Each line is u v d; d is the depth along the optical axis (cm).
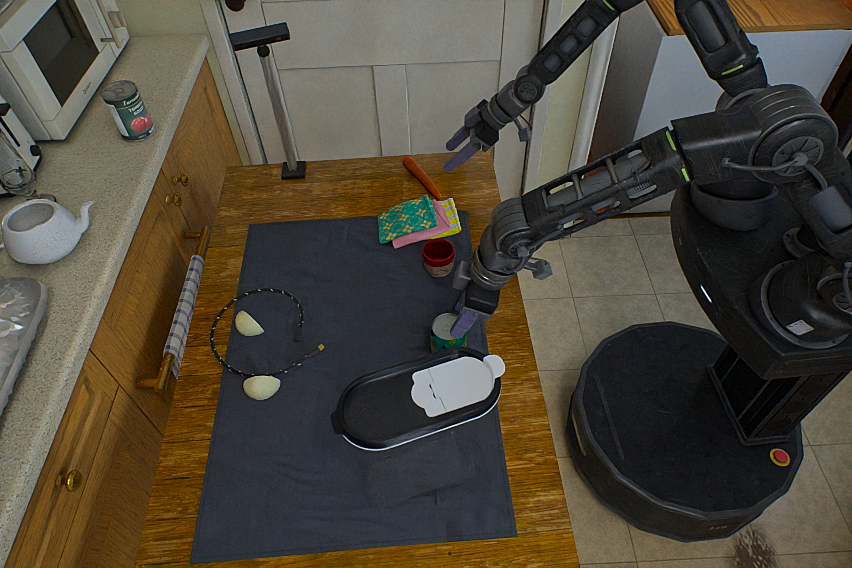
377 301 125.1
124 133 130.9
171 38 162.5
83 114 140.1
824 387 132.5
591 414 158.9
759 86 103.8
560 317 210.9
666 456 150.9
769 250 110.3
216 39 166.6
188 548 94.1
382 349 117.3
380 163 154.5
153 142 132.2
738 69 103.3
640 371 167.0
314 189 148.6
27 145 123.5
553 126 195.2
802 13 187.5
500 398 109.8
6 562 81.9
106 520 108.1
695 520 143.8
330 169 153.5
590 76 179.5
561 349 202.3
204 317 123.7
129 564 114.9
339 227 139.6
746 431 151.2
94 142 132.9
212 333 120.1
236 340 119.6
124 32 157.3
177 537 95.2
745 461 149.4
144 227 127.3
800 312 91.6
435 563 91.8
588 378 166.0
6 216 106.2
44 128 129.4
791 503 167.1
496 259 83.0
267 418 108.3
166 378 121.4
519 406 108.6
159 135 133.9
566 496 170.2
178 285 143.7
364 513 96.9
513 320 121.1
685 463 149.6
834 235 75.7
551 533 94.2
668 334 174.8
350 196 146.6
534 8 164.9
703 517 141.2
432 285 127.5
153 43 161.0
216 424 107.8
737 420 154.6
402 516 96.4
